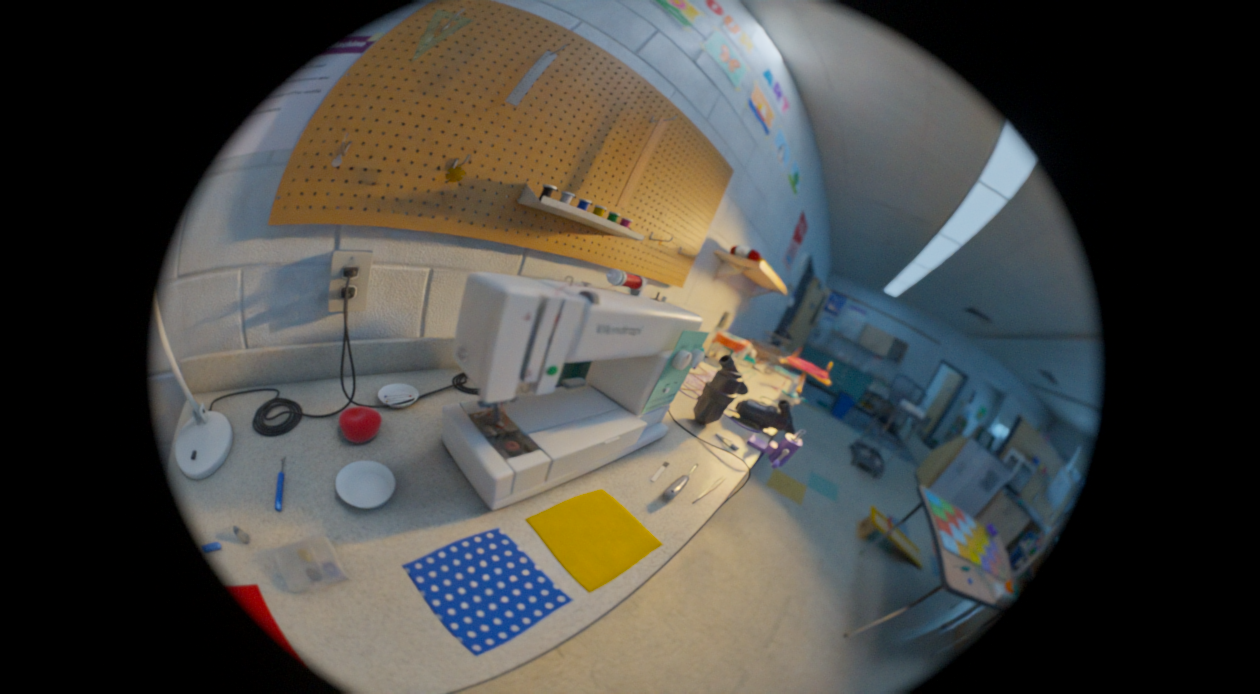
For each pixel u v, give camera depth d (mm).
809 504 1491
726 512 1299
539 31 158
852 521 1351
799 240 2094
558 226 566
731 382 617
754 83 600
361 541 162
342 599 83
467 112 263
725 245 1200
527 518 295
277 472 152
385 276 387
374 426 293
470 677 72
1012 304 1136
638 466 465
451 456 344
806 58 426
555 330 262
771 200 1293
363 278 331
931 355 3977
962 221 952
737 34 319
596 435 385
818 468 2006
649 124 511
